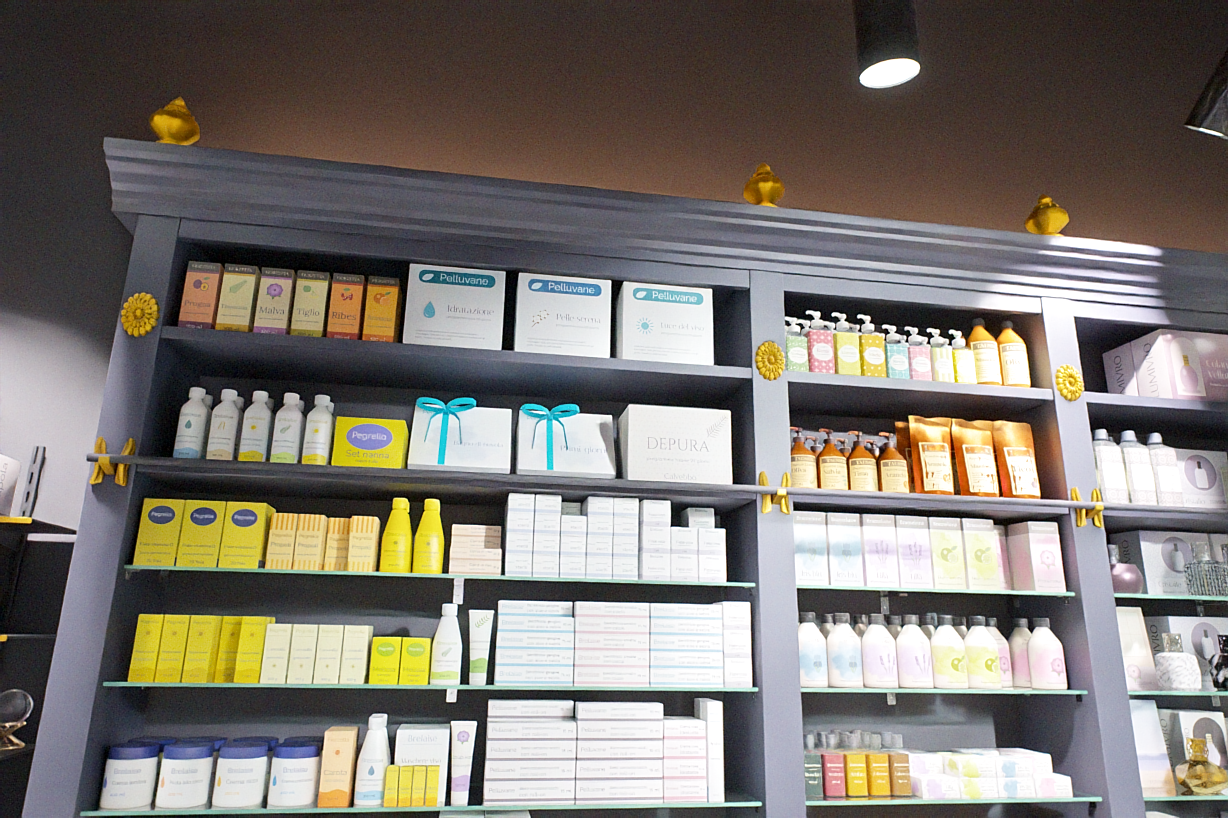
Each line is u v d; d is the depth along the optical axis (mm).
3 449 2115
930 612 2376
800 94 2837
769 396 2132
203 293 1991
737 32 2863
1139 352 2509
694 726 1919
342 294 2048
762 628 1967
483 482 1955
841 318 2291
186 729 1982
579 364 2074
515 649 1898
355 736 1843
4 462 1897
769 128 2778
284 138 2474
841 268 2264
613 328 2447
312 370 2145
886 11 1726
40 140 2348
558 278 2156
